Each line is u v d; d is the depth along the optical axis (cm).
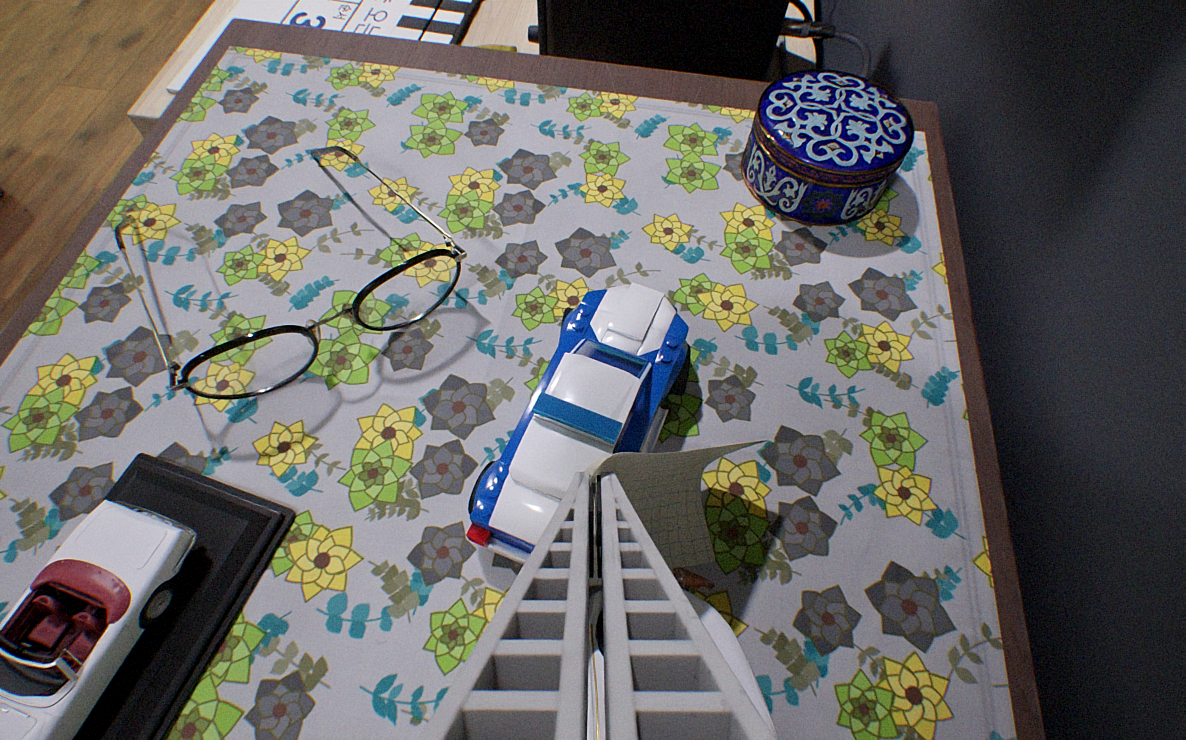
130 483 25.1
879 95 33.0
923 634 23.7
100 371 28.5
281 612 23.7
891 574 24.8
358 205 33.8
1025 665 23.4
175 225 32.8
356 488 26.1
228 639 23.2
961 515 26.0
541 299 31.0
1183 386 20.7
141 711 21.4
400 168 35.2
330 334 29.7
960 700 22.7
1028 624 26.3
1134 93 24.9
